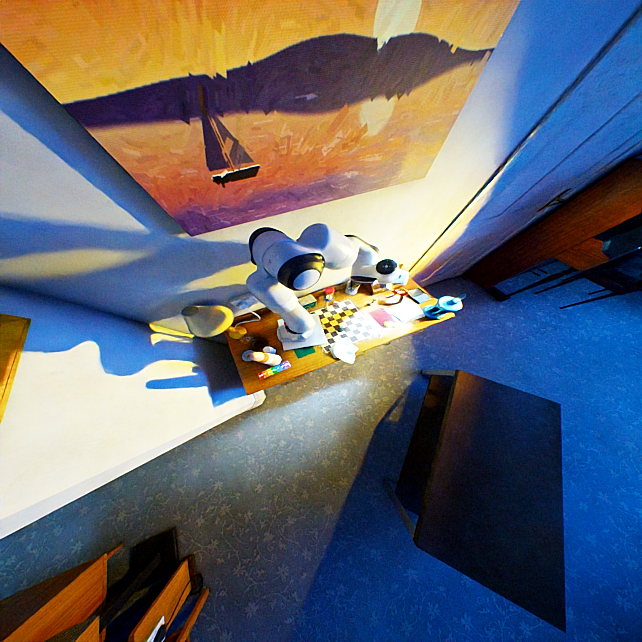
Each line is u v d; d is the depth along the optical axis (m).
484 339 1.639
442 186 0.630
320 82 0.287
